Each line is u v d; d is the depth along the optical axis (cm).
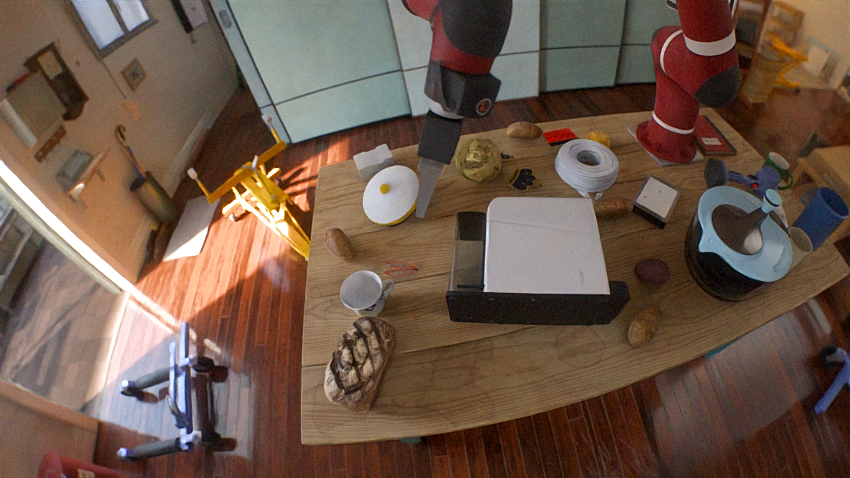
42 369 158.5
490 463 107.1
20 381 152.9
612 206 69.8
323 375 62.3
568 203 64.0
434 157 48.4
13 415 77.7
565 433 108.4
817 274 50.5
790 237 49.5
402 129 241.6
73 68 138.9
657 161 81.6
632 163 83.5
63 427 105.5
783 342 101.1
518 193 82.9
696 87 51.8
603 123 96.2
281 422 127.1
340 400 50.6
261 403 133.4
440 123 44.4
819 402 74.8
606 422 107.1
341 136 250.5
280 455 117.9
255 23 173.3
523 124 91.6
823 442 67.5
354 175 97.6
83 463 93.1
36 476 76.4
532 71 224.7
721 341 50.4
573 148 82.1
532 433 111.1
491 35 34.6
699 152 82.5
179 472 113.4
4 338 189.4
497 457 108.1
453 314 62.4
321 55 200.9
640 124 90.6
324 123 243.4
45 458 78.1
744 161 77.4
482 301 56.8
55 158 131.5
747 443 83.3
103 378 149.1
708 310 55.0
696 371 108.5
